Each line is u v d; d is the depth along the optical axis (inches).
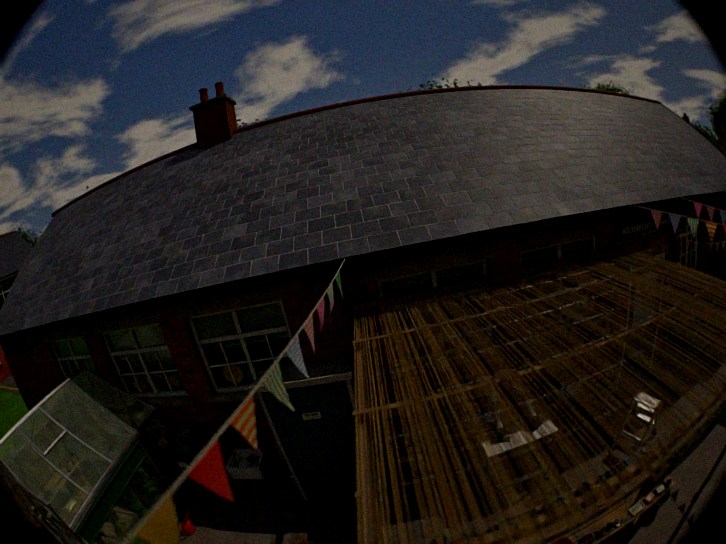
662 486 56.35
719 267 128.54
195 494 145.51
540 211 124.24
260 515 131.75
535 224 122.11
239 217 153.25
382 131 196.62
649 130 178.37
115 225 180.77
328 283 137.44
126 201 203.66
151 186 209.63
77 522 54.73
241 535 117.63
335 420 127.29
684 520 43.84
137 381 152.42
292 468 132.93
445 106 217.50
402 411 63.14
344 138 197.06
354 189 153.28
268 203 157.31
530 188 136.01
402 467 134.76
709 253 139.79
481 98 225.18
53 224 229.67
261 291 137.18
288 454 131.29
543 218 121.05
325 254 124.94
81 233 189.62
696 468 64.65
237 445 156.86
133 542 79.75
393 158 169.30
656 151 153.97
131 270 141.00
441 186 145.13
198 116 232.61
